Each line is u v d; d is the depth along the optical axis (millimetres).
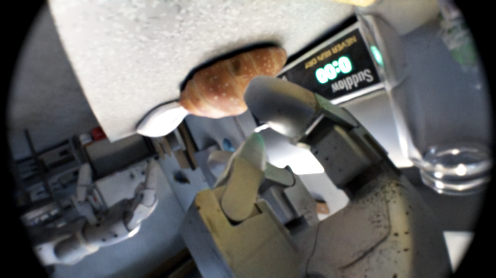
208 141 1460
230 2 92
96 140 2682
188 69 158
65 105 1570
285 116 82
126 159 3312
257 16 118
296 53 268
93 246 226
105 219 238
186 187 2694
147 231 3261
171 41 104
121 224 231
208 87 159
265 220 58
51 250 195
